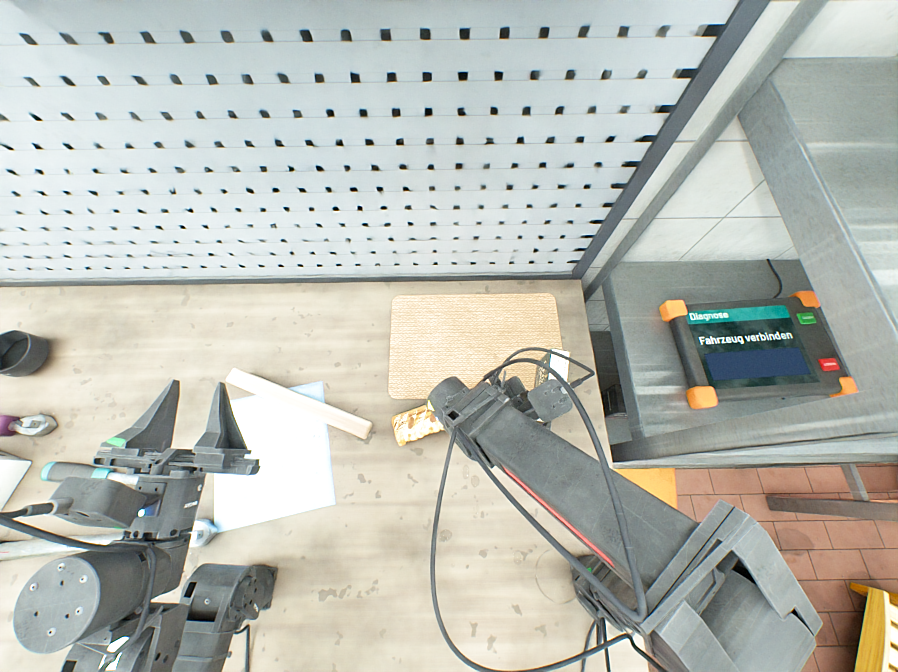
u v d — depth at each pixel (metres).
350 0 0.312
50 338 0.701
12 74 0.364
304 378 0.670
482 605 0.541
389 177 0.494
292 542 0.572
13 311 0.723
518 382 0.549
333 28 0.331
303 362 0.681
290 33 0.335
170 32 0.333
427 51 0.350
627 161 0.503
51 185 0.500
